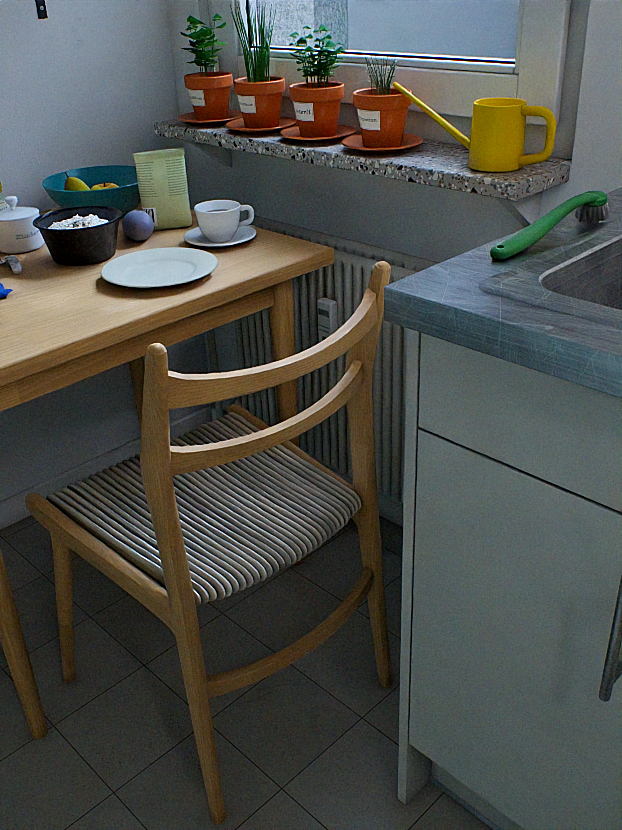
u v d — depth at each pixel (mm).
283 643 1657
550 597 930
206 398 984
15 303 1324
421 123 1547
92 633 1702
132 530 1293
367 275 1583
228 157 1931
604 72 1245
